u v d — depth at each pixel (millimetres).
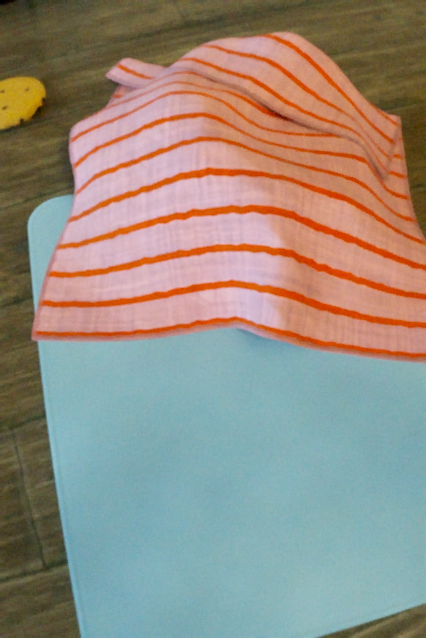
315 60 522
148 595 353
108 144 484
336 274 448
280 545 369
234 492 388
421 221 508
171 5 684
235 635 341
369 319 450
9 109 563
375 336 445
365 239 454
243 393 424
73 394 424
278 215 417
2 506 385
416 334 445
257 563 364
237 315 448
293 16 670
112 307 458
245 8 679
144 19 669
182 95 462
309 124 496
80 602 350
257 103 499
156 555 366
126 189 461
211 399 422
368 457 399
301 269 427
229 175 422
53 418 414
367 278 456
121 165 470
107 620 345
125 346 443
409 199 518
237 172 421
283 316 417
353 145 490
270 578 359
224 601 352
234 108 472
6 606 351
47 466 400
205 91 471
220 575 360
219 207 424
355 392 423
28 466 400
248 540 371
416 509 379
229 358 438
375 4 688
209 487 390
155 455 401
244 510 381
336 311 447
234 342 445
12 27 670
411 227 498
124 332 448
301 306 428
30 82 588
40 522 380
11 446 407
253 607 349
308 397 422
